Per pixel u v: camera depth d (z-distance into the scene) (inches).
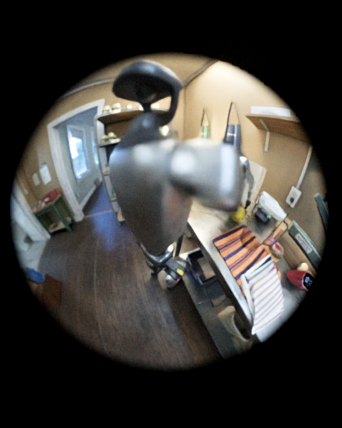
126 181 4.78
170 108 3.90
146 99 3.17
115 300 22.76
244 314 3.32
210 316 15.23
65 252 32.29
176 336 12.64
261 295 3.76
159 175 3.84
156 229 6.00
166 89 2.49
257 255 8.48
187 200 6.61
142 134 3.96
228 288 6.60
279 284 3.48
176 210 6.04
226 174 3.03
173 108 3.84
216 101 16.20
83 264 31.56
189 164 3.42
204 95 18.02
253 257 8.43
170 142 3.80
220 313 14.61
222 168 3.03
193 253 30.82
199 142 3.26
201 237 12.06
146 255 14.39
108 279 29.87
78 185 63.99
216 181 3.16
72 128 29.34
